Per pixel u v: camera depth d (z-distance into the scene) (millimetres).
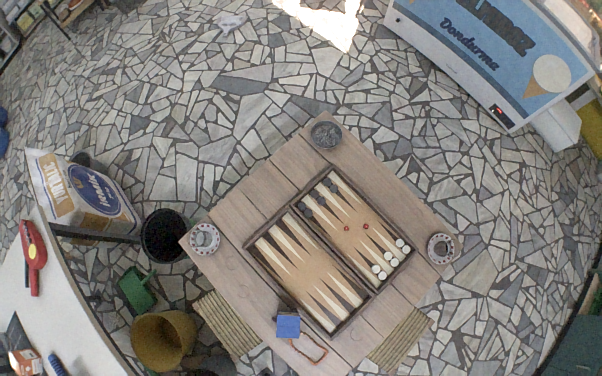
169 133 1429
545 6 689
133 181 1357
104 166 1345
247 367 1131
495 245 1281
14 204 1308
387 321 738
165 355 1031
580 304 1118
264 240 791
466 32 1153
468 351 1138
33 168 754
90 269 1226
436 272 774
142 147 1409
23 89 1588
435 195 1348
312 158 862
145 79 1531
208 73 1531
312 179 845
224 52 1573
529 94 1089
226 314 928
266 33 1613
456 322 1182
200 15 1677
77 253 1245
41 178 759
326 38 1603
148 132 1432
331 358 711
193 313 1193
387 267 773
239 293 757
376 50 1585
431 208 1332
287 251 784
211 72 1532
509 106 1261
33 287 466
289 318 633
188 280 1233
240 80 1514
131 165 1380
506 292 1212
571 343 933
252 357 1146
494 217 1320
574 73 766
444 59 1421
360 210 815
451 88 1523
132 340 931
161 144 1411
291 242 791
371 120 1452
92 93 1519
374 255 782
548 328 1138
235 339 905
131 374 469
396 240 792
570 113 1252
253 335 911
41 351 443
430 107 1483
